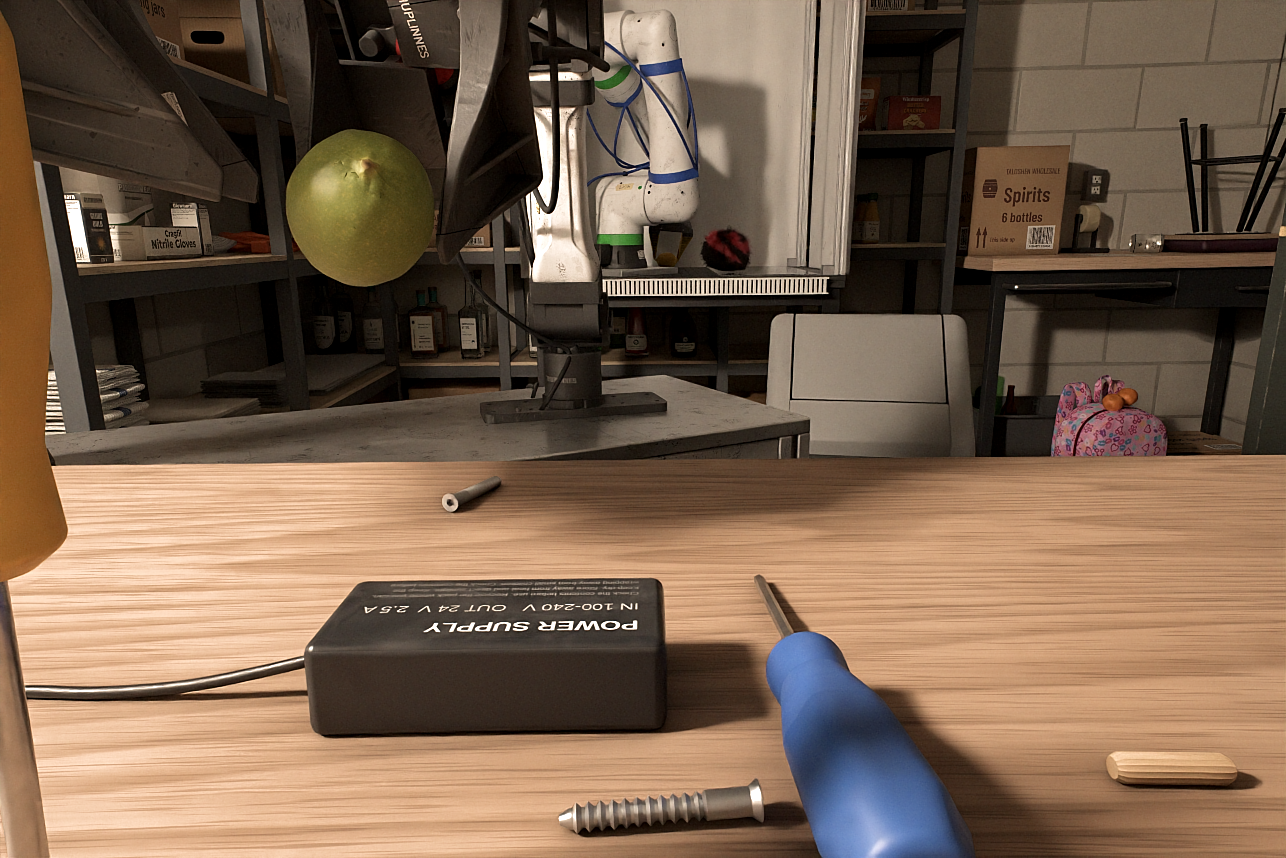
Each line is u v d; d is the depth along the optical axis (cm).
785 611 32.1
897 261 331.9
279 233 201.7
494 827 20.7
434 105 39.9
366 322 299.9
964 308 336.5
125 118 30.1
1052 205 297.3
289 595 34.0
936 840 15.6
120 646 30.1
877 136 278.9
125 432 83.2
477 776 22.6
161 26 167.0
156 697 26.8
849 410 142.9
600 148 273.3
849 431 141.0
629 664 23.8
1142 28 312.8
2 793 15.7
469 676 23.9
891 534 40.1
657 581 27.8
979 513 43.0
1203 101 318.8
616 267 232.5
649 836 20.4
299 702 26.3
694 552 38.1
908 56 313.6
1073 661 28.4
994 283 279.4
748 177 275.5
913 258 288.3
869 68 315.2
